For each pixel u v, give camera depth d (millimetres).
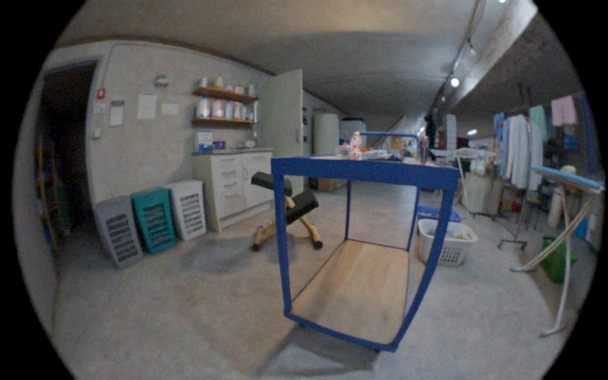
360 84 3298
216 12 955
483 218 1933
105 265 872
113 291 663
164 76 1240
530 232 1191
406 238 1654
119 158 1079
